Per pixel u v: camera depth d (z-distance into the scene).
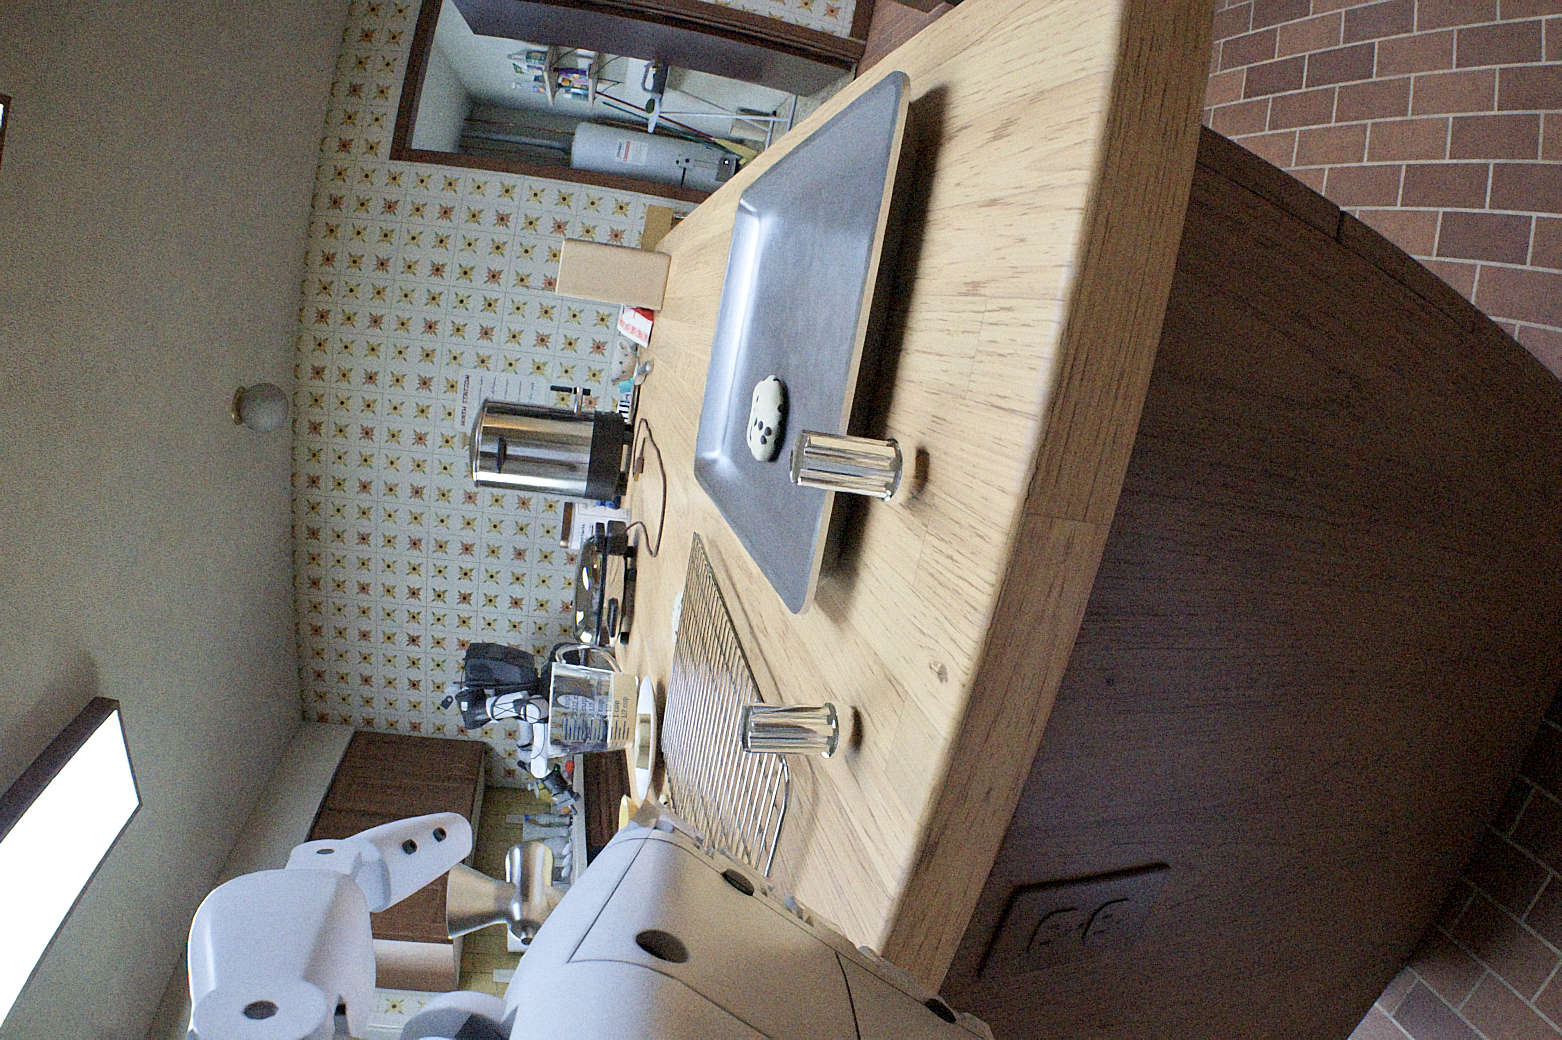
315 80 2.428
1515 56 0.591
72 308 1.302
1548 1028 0.493
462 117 5.324
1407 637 0.392
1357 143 0.880
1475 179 0.695
